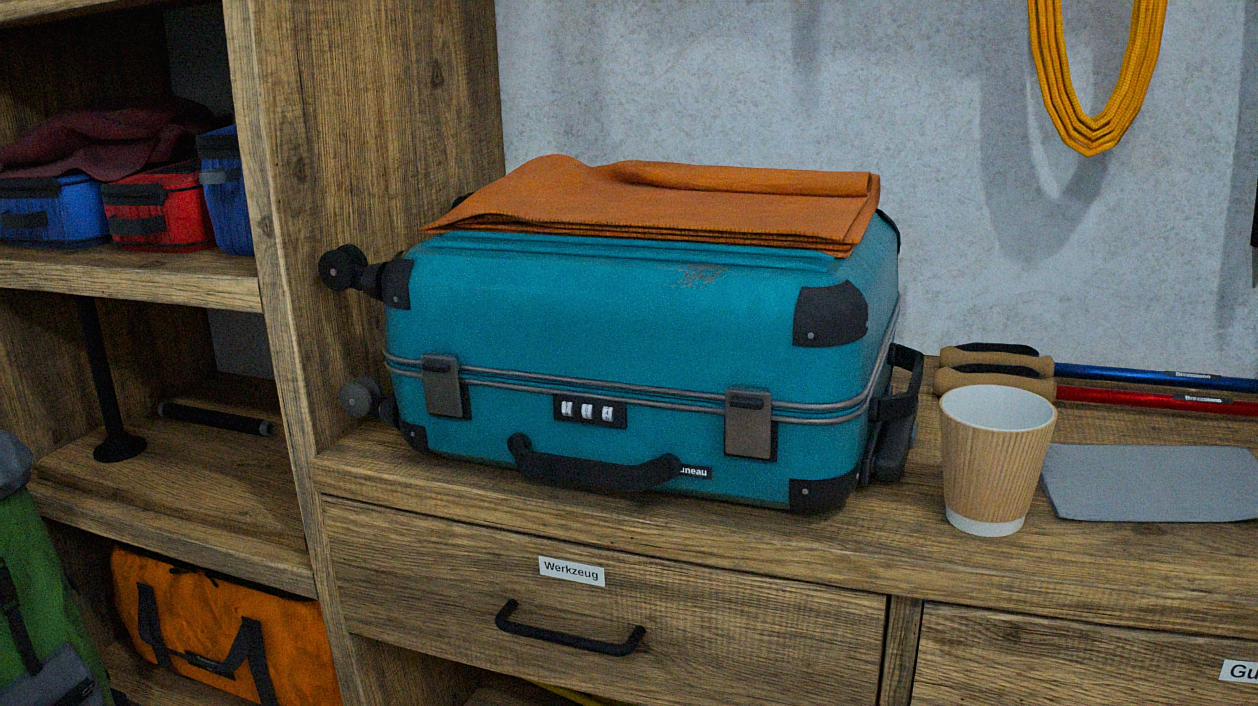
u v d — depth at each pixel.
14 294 1.302
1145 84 0.931
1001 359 1.125
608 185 1.092
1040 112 1.083
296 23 0.924
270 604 1.274
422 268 0.916
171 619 1.356
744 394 0.802
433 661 1.298
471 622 1.015
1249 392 1.028
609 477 0.849
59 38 1.318
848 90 1.160
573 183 1.068
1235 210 1.030
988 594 0.777
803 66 1.171
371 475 0.989
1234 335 1.076
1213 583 0.719
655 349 0.835
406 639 1.065
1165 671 0.742
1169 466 0.902
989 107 1.104
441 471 0.985
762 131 1.219
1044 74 0.967
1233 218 1.034
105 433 1.416
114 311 1.490
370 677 1.155
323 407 1.033
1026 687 0.797
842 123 1.177
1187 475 0.882
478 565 0.982
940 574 0.788
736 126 1.229
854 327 0.784
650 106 1.262
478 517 0.953
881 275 0.901
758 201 0.990
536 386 0.890
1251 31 0.956
